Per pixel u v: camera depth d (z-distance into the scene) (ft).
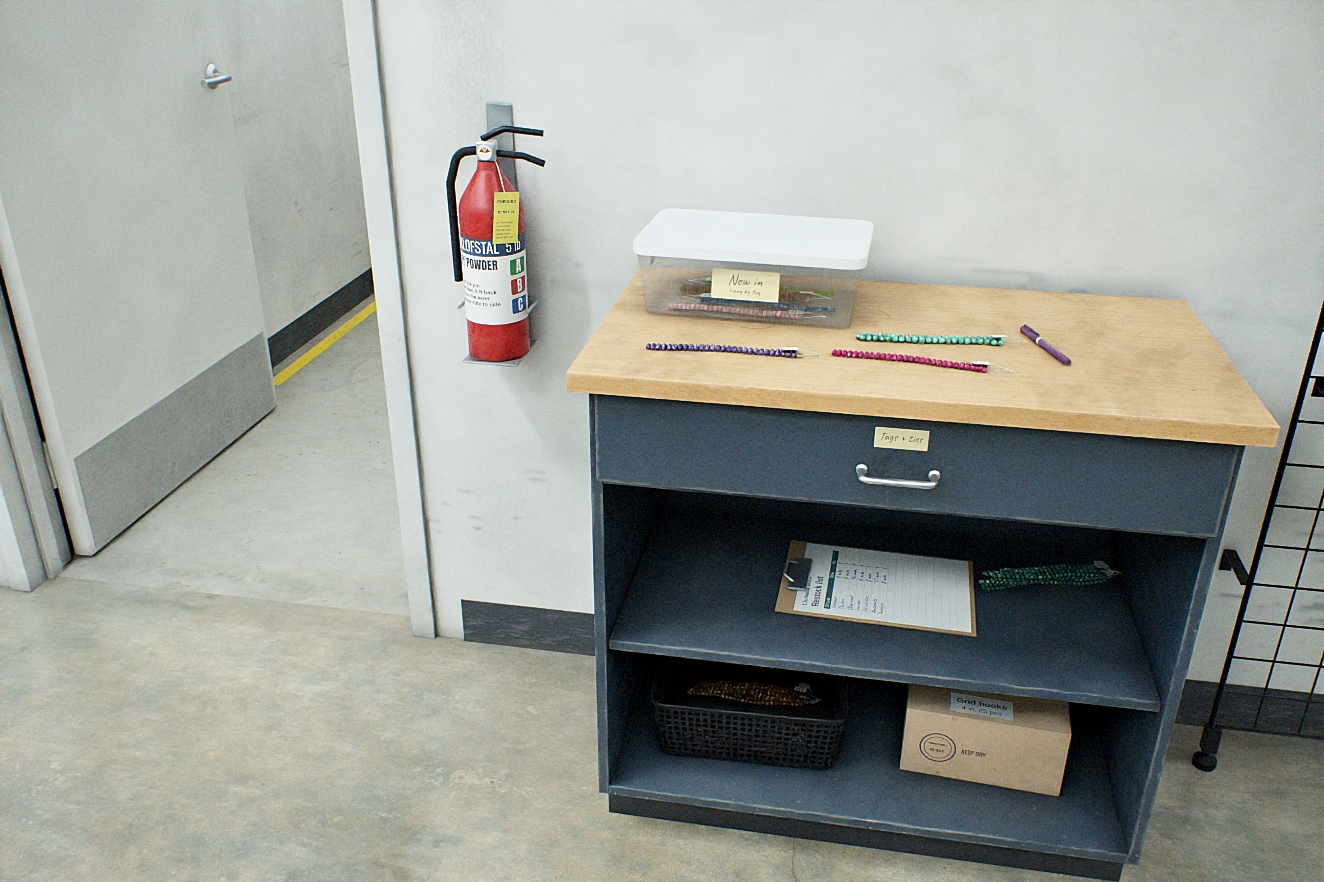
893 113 5.890
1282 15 5.390
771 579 6.266
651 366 5.005
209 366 10.137
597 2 5.909
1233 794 6.585
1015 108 5.776
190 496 9.729
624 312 5.661
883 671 5.529
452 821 6.326
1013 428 4.757
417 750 6.852
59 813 6.350
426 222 6.605
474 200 6.079
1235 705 7.037
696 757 6.306
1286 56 5.462
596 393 4.948
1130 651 5.694
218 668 7.560
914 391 4.778
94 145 8.395
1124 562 6.258
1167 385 4.868
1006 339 5.365
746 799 6.014
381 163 6.456
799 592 6.126
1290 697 6.946
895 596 6.100
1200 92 5.595
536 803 6.459
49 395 8.169
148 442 9.341
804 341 5.312
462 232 6.198
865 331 5.446
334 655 7.704
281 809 6.396
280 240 12.382
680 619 5.907
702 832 6.271
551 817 6.362
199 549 8.939
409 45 6.177
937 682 5.500
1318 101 5.521
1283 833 6.311
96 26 8.308
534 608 7.664
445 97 6.267
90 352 8.545
